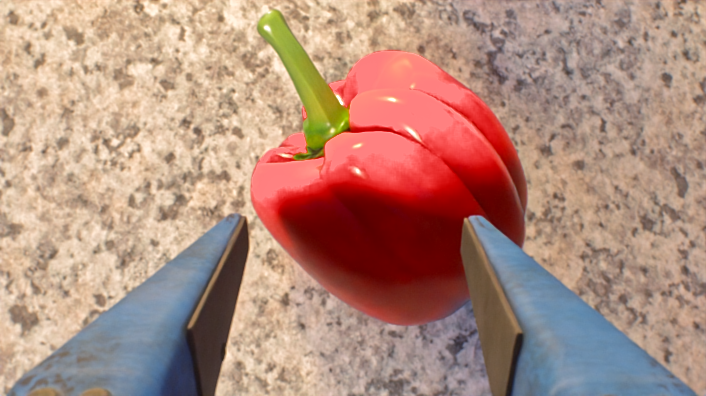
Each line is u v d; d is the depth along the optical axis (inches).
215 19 10.14
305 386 9.28
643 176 10.10
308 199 6.78
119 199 9.58
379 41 10.23
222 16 10.16
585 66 10.35
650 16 10.56
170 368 3.69
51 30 9.96
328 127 7.57
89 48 9.95
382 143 6.56
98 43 9.97
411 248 6.85
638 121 10.24
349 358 9.38
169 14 10.11
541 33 10.41
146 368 3.50
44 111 9.74
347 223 6.80
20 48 9.89
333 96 7.52
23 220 9.46
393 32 10.27
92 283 9.36
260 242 9.59
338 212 6.76
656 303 9.77
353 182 6.54
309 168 7.06
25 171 9.58
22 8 10.00
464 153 6.86
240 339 9.34
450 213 6.80
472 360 9.47
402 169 6.54
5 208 9.47
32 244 9.40
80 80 9.86
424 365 9.42
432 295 7.38
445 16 10.37
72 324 9.25
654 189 10.07
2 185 9.52
